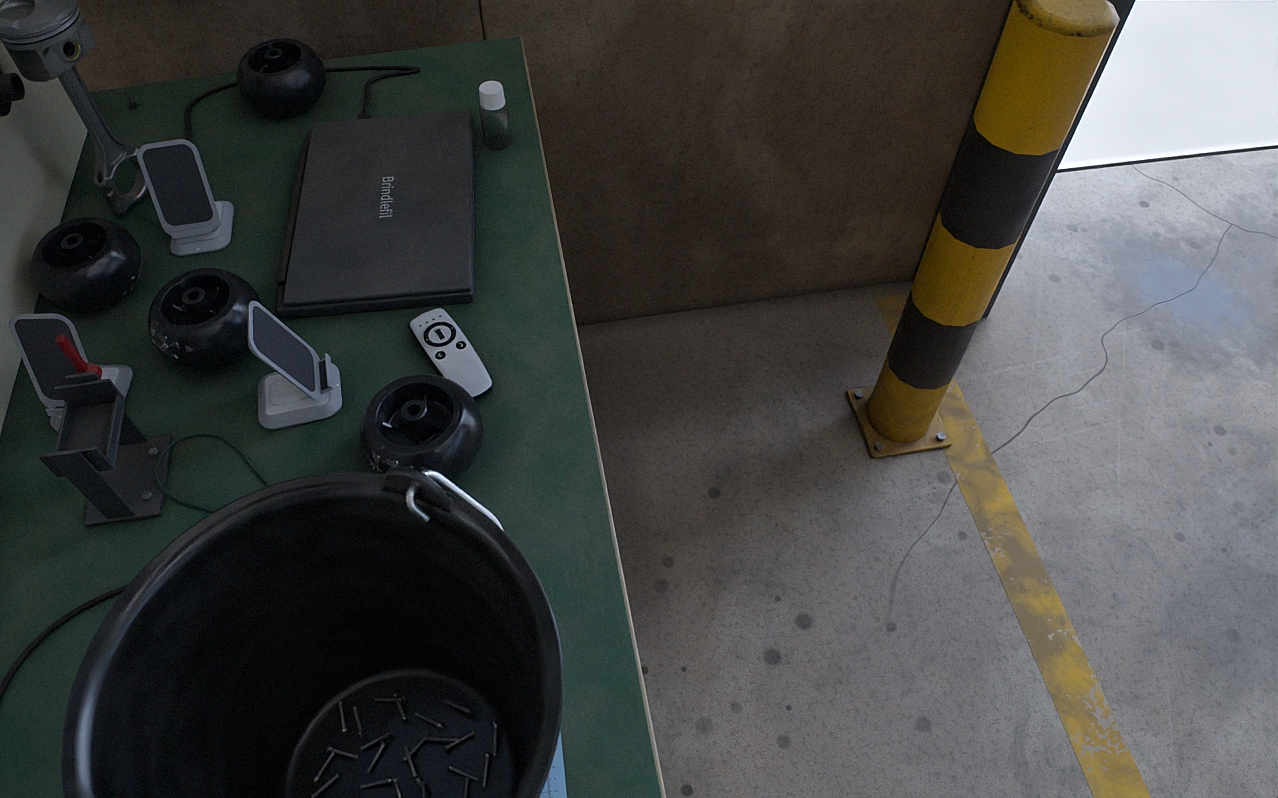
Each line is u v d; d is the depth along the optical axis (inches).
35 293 43.12
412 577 27.67
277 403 38.65
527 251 44.71
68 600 34.03
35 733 31.01
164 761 23.65
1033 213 74.30
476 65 54.07
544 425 38.58
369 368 40.53
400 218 44.52
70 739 20.77
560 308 42.47
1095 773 60.74
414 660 31.70
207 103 52.46
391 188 45.85
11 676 32.09
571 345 41.14
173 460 37.77
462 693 31.42
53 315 35.71
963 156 55.20
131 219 46.66
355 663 31.05
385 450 34.48
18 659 32.39
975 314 63.44
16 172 42.69
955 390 80.22
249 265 44.48
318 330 41.90
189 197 43.65
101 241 43.03
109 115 52.05
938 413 78.78
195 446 38.18
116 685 22.35
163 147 42.13
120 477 37.03
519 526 35.76
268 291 43.42
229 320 38.72
